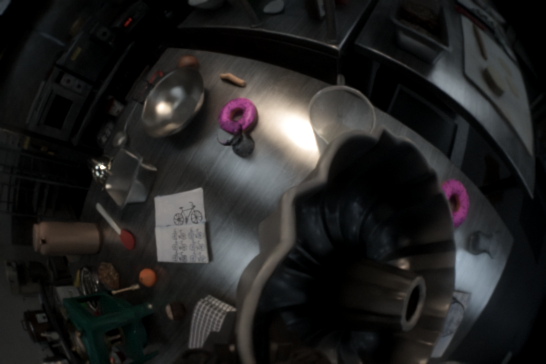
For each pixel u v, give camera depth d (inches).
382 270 4.73
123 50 58.09
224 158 20.14
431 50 8.49
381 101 33.71
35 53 37.04
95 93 60.64
